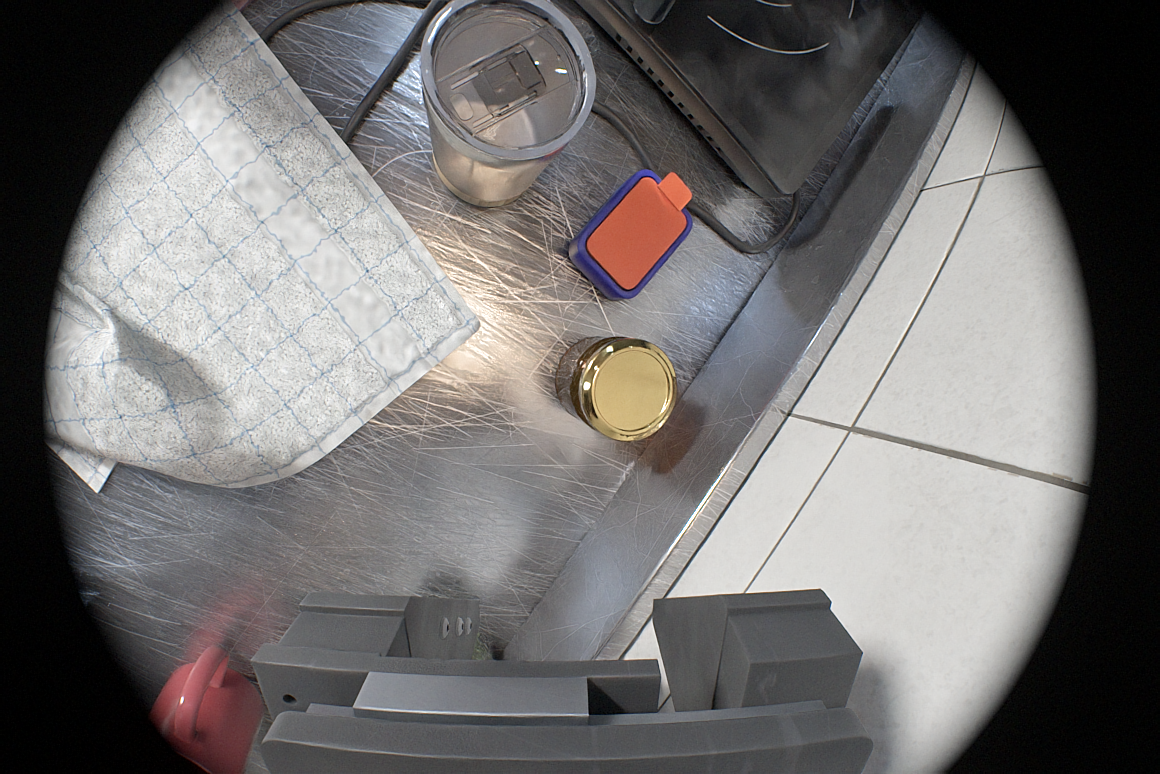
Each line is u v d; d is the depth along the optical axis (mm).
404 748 64
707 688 110
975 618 144
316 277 287
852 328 287
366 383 305
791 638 91
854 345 278
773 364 301
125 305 254
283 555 307
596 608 299
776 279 361
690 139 349
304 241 282
